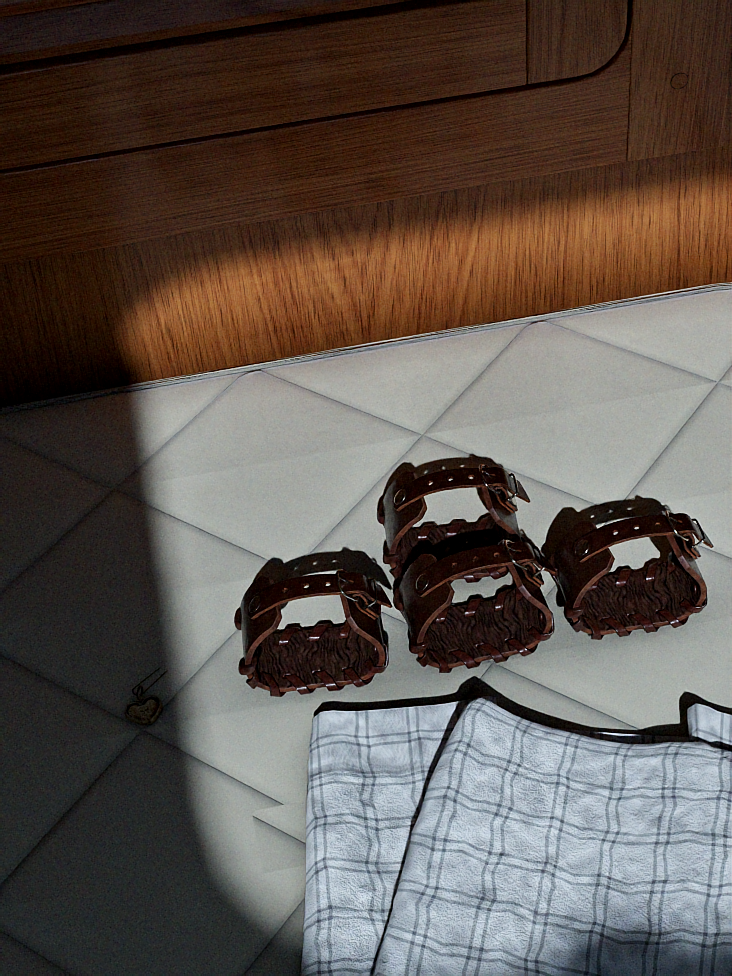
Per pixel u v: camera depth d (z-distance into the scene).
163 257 1.012
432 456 0.980
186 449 0.998
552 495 0.951
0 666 0.886
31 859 0.803
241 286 1.035
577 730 0.824
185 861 0.796
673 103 0.990
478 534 0.919
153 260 1.012
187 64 0.918
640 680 0.854
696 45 0.968
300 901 0.776
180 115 0.938
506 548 0.829
